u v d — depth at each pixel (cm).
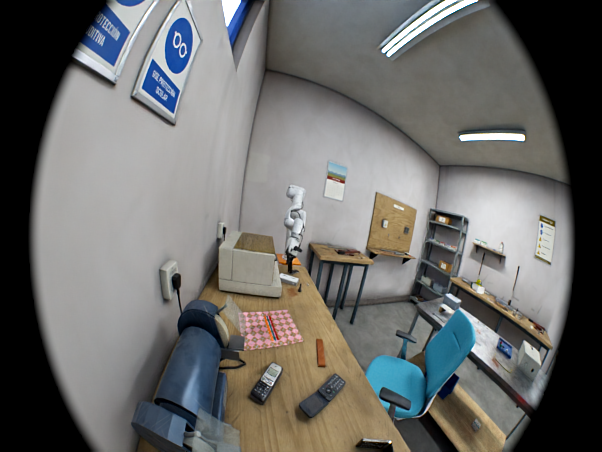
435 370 60.3
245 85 97.8
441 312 102.7
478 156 145.9
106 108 6.9
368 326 222.5
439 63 69.7
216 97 55.2
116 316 14.8
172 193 39.2
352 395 40.5
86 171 6.5
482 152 129.2
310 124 197.5
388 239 263.3
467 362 118.1
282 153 197.6
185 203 49.8
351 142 215.6
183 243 51.4
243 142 147.2
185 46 20.3
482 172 159.6
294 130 194.7
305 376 46.7
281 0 64.2
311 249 233.2
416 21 44.1
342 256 198.2
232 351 37.4
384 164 235.6
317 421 31.9
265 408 33.3
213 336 35.9
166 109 24.8
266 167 196.6
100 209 11.3
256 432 26.0
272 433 26.8
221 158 86.7
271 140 190.8
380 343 187.3
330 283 243.3
